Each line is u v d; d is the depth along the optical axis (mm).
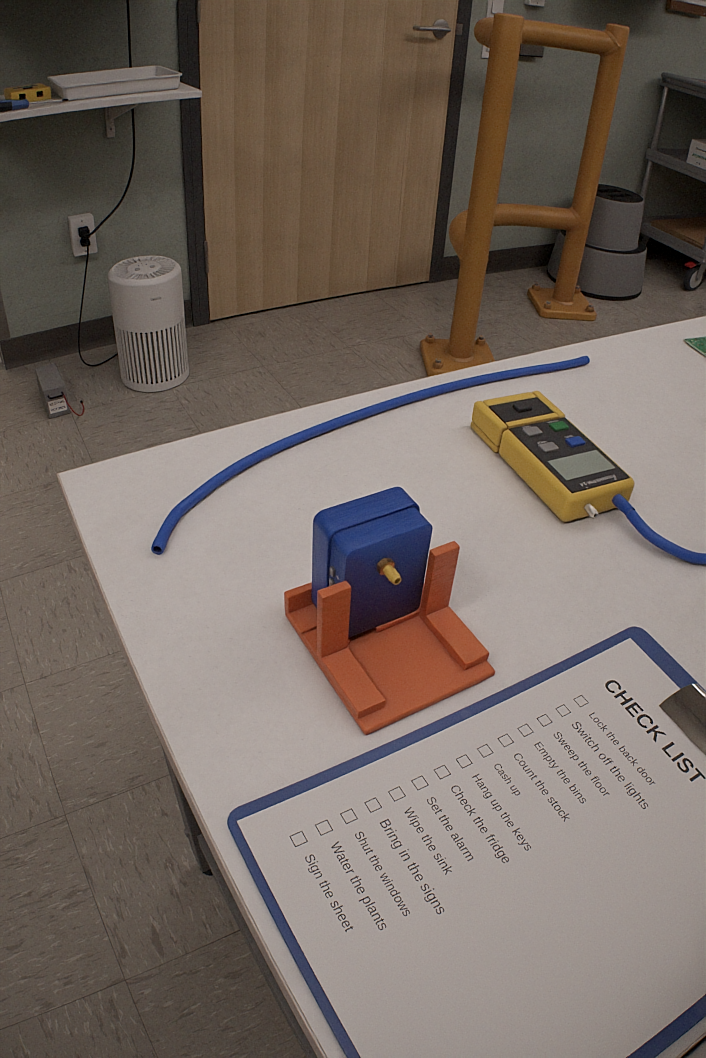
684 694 460
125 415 2048
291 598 499
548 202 2959
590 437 715
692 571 575
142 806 1168
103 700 1324
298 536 579
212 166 2170
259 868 371
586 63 2609
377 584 469
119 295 1953
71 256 2124
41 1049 851
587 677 482
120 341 2062
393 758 428
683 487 662
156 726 449
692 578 569
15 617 1457
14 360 2220
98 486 610
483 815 402
